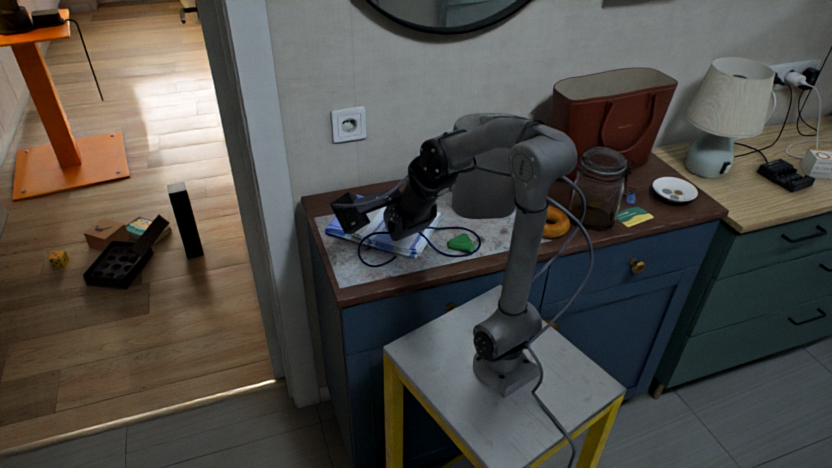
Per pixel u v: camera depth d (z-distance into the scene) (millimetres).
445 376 1062
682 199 1454
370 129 1423
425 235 1294
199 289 2395
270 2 1171
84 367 2068
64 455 1799
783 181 1613
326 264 1246
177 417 1915
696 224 1432
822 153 1644
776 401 2008
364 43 1289
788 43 1735
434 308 1283
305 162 1416
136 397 1973
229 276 2461
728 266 1573
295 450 1828
